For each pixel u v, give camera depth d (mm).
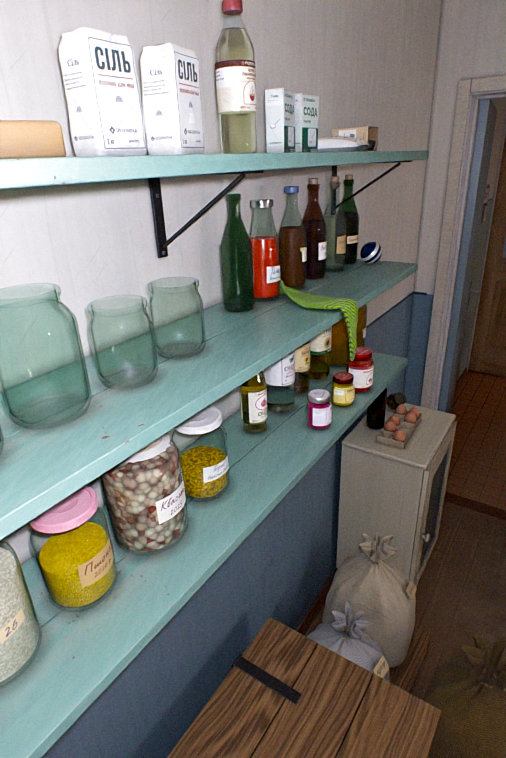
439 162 2093
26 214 670
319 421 1115
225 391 694
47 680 598
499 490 2798
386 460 1778
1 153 488
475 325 4175
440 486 2095
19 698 578
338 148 1064
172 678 1243
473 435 3354
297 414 1202
